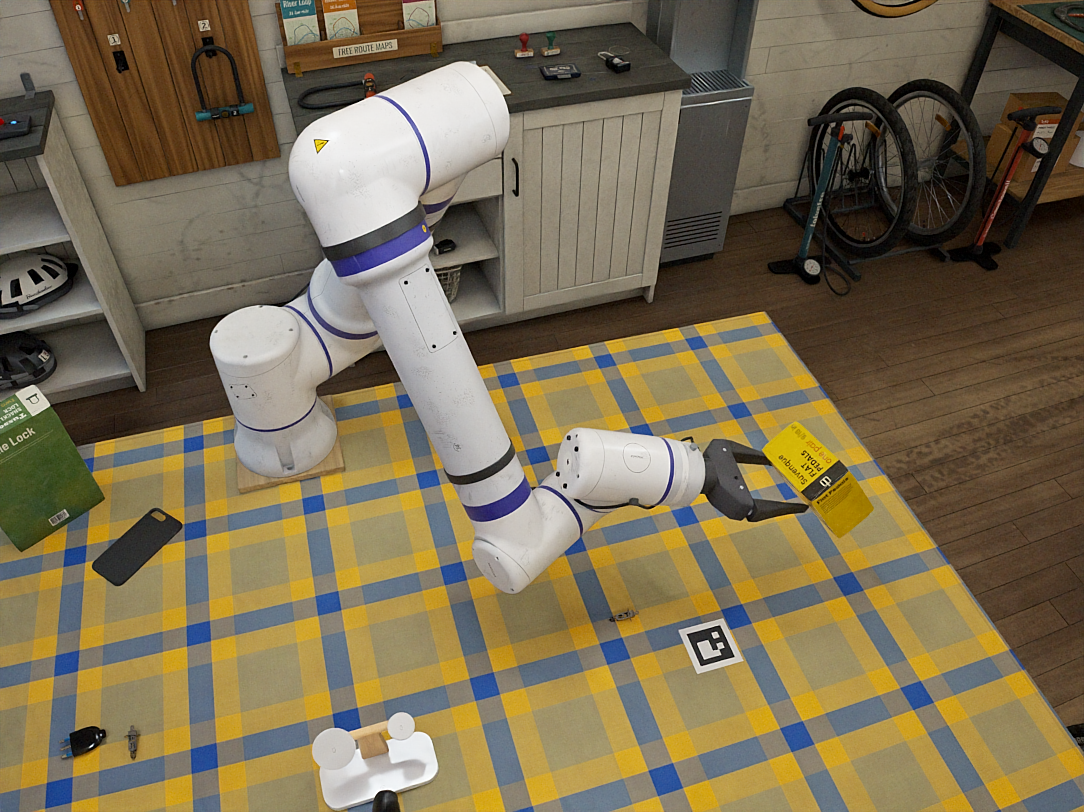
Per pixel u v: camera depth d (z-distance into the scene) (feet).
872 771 3.982
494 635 4.476
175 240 9.222
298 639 4.431
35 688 4.179
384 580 4.700
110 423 8.817
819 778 3.959
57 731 4.025
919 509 8.200
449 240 9.110
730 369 5.950
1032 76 11.797
